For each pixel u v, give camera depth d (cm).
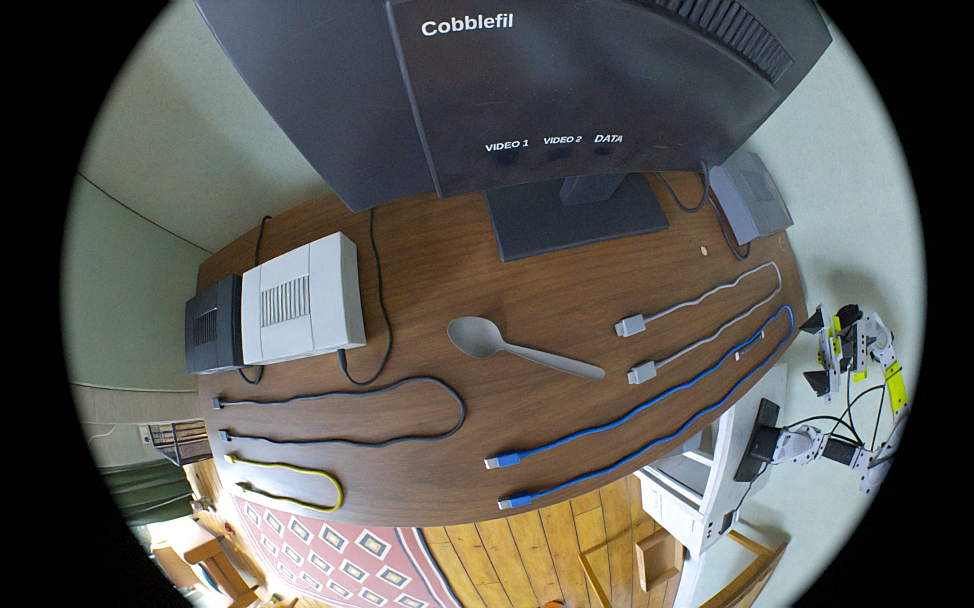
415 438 23.4
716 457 31.4
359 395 24.3
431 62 8.5
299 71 7.4
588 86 11.4
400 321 27.0
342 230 29.7
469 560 71.0
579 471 23.0
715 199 32.6
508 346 26.2
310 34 5.6
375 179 19.3
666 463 70.2
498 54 8.8
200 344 20.7
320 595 47.7
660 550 66.3
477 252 29.0
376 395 24.9
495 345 26.3
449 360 26.1
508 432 24.3
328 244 24.2
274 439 22.4
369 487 21.9
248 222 36.4
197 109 9.9
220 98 11.7
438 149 14.9
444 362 26.0
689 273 28.9
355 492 21.6
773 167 33.0
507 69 9.9
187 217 23.2
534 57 9.2
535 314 27.4
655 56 8.5
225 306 22.2
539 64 9.7
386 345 26.3
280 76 6.9
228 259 28.8
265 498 19.2
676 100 12.0
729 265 29.5
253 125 19.3
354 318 24.4
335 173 16.7
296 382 24.7
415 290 27.8
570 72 10.3
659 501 63.1
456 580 66.3
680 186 32.7
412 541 72.5
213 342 20.8
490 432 24.3
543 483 22.7
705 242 30.2
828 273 22.0
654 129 15.6
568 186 26.3
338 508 20.6
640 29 6.8
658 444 23.4
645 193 30.4
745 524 33.6
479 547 73.5
